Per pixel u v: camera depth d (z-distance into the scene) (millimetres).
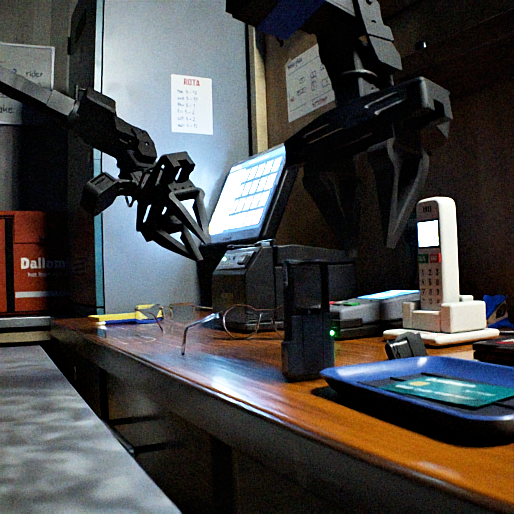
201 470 510
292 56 1357
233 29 1502
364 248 1134
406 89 409
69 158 1619
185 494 551
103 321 1068
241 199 1284
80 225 1465
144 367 589
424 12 959
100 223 1320
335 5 447
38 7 2180
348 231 457
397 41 1027
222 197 1401
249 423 377
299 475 322
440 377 424
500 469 236
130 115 1361
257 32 1473
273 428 349
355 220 467
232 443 402
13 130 2095
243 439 386
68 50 1656
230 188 1379
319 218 1272
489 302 767
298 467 323
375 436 302
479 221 874
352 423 332
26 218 1686
